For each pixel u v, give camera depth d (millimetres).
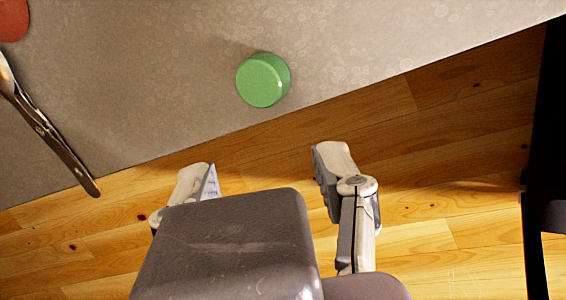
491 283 1393
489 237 1327
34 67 429
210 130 388
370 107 1277
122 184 1809
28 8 399
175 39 359
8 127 481
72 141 457
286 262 55
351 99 1287
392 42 299
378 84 1239
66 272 2229
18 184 519
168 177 1700
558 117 912
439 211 1347
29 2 396
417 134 1263
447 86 1177
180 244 63
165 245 64
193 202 76
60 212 2034
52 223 2090
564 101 896
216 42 347
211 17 339
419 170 1310
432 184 1315
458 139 1229
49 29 402
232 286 54
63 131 455
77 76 415
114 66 394
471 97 1169
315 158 171
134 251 1975
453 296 1465
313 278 55
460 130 1216
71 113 439
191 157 1613
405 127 1266
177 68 371
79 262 2155
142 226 1882
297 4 311
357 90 1268
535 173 992
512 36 1078
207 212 71
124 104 410
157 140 415
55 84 429
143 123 412
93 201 1921
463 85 1162
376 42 303
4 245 2305
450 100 1190
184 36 355
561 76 879
